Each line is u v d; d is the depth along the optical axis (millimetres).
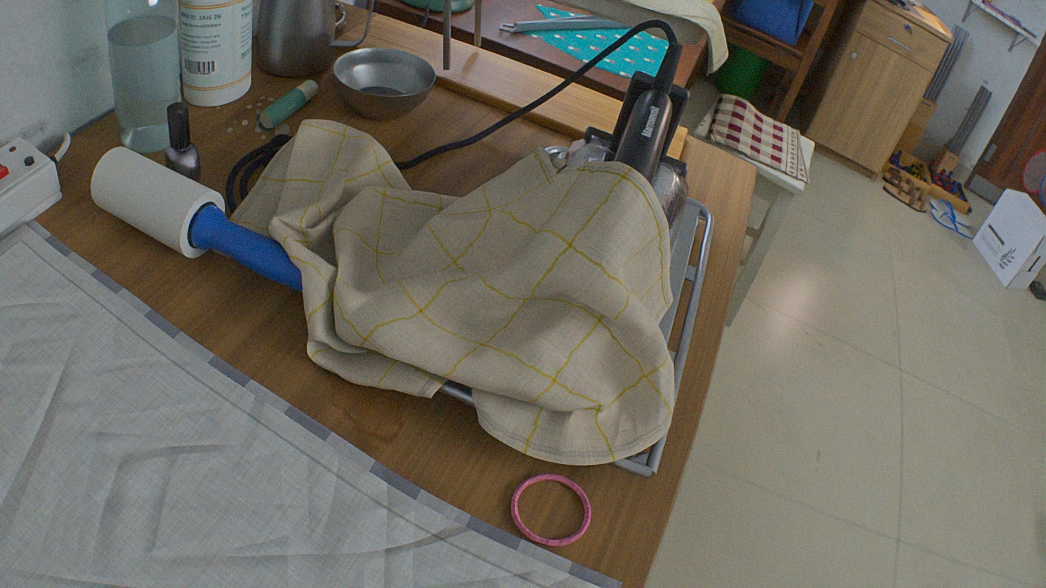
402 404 387
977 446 1438
